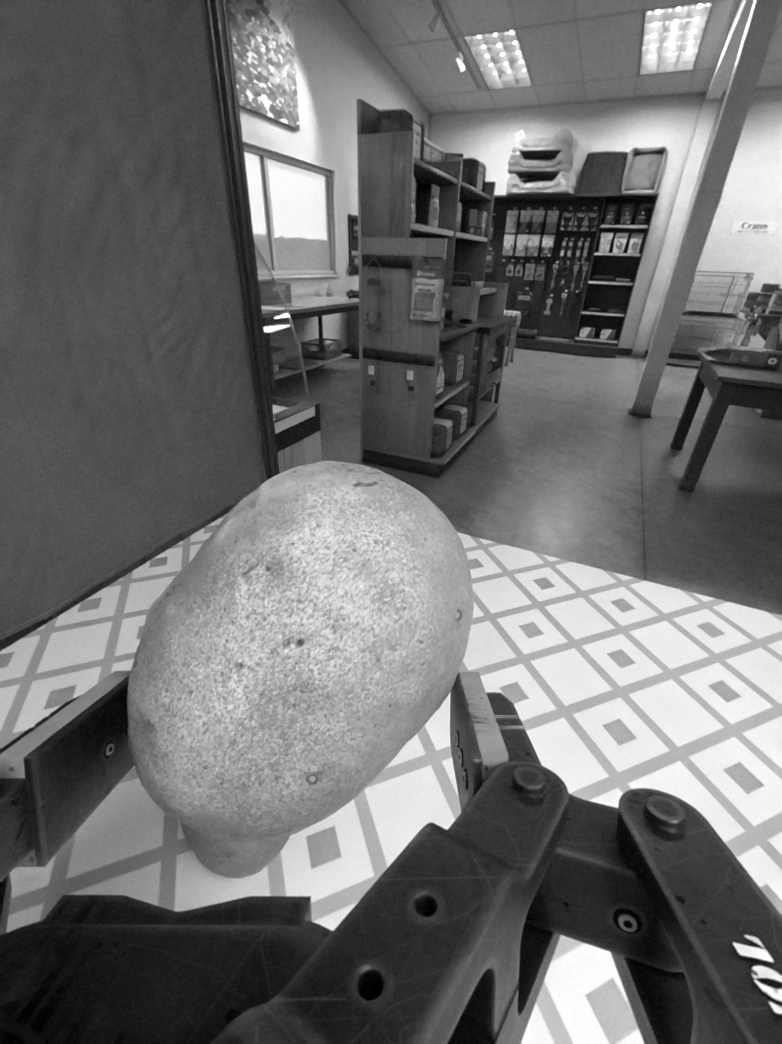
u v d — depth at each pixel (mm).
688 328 6653
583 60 5142
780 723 455
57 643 514
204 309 654
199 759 86
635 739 434
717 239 6086
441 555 96
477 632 552
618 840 67
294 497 96
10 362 456
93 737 96
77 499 552
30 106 424
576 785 393
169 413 645
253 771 87
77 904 54
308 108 4520
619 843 67
